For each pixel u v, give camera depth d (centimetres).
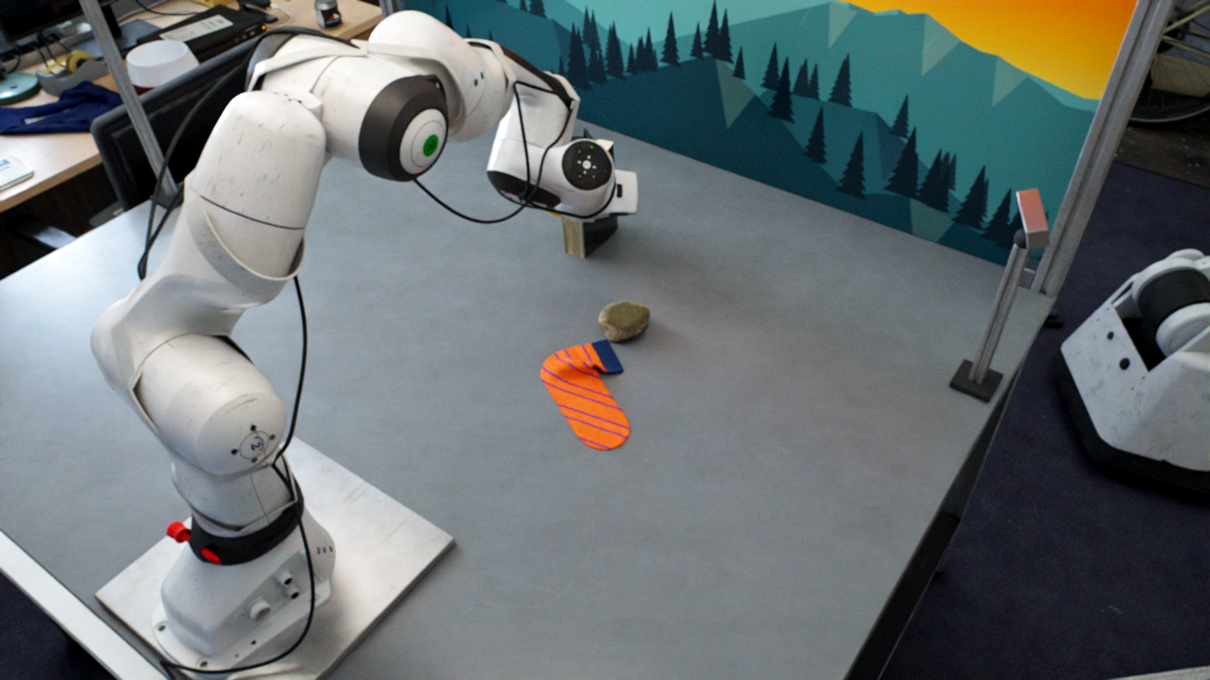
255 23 249.3
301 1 268.8
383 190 179.6
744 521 121.0
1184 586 205.7
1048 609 202.4
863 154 161.1
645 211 172.2
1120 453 220.4
